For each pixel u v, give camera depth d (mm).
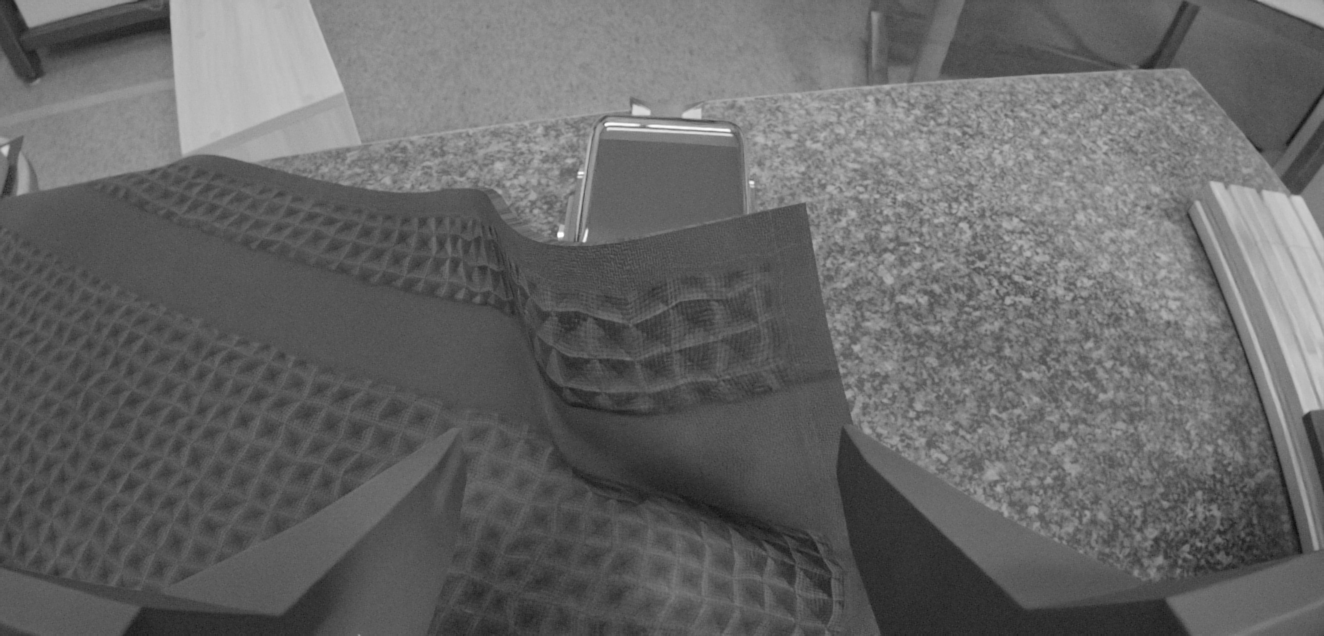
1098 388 212
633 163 165
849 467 114
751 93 1801
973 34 1839
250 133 630
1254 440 196
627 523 181
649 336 141
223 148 623
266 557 75
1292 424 189
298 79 669
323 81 667
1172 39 1657
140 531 170
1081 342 223
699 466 146
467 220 218
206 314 218
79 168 1598
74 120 1720
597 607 168
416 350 214
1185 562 171
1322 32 878
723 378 143
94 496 174
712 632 164
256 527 175
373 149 274
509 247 162
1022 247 250
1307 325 203
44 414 189
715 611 166
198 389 200
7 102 1784
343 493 184
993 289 237
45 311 214
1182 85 324
